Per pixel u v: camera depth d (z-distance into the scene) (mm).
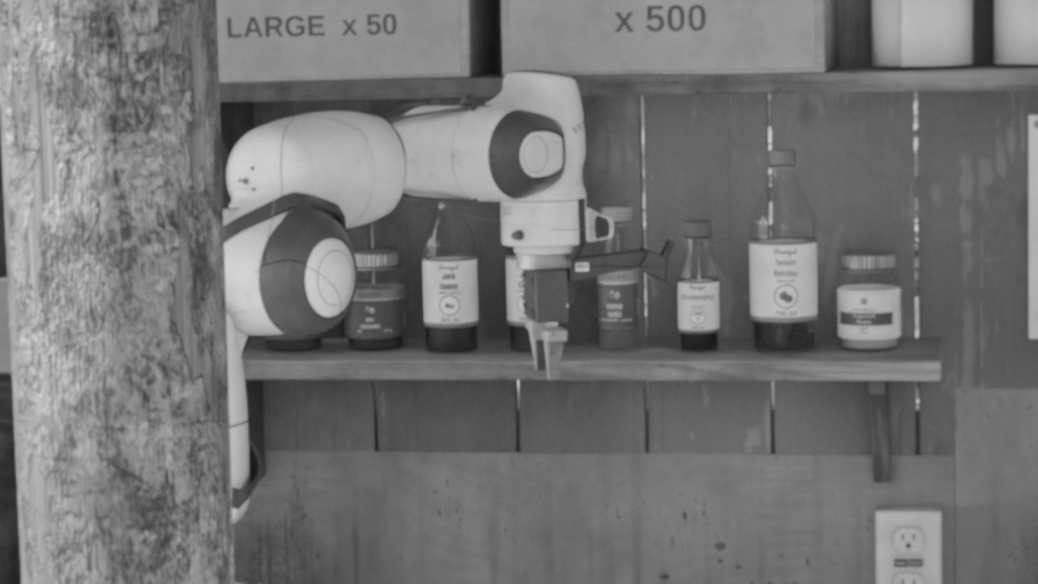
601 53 2942
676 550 3192
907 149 3095
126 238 1054
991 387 3110
